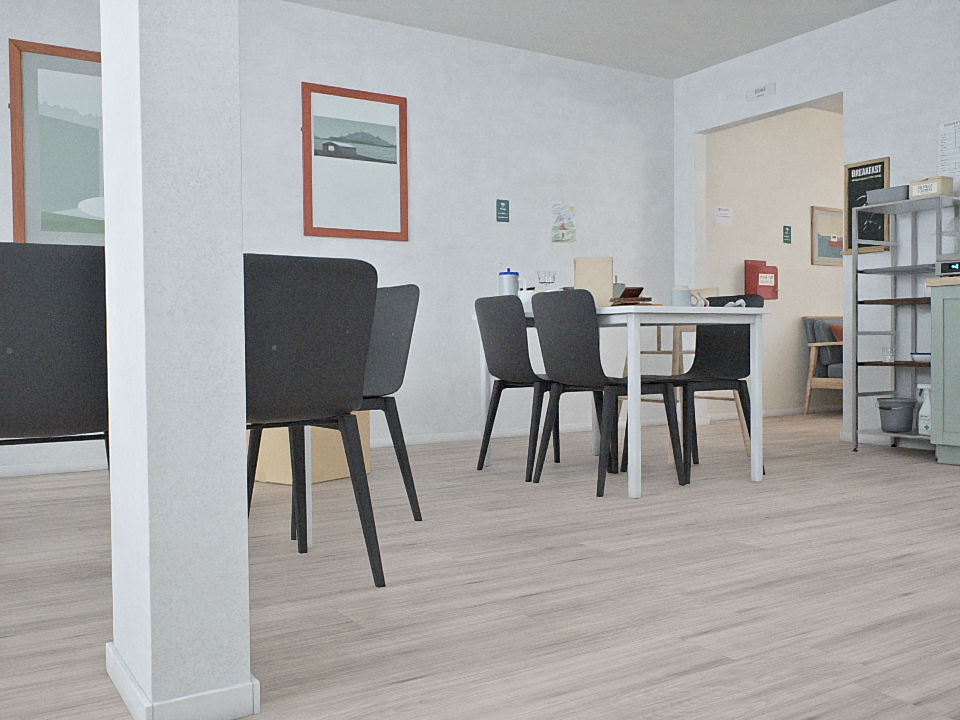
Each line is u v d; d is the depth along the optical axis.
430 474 4.149
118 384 1.583
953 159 4.716
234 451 1.471
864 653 1.744
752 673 1.646
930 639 1.821
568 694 1.557
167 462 1.414
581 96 5.995
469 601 2.119
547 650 1.779
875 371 5.130
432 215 5.398
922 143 4.860
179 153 1.416
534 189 5.800
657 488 3.696
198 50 1.429
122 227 1.520
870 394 4.875
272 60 4.851
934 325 4.274
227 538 1.467
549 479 3.964
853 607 2.042
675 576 2.324
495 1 4.918
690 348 6.361
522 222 5.753
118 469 1.601
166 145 1.405
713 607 2.052
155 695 1.409
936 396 4.273
